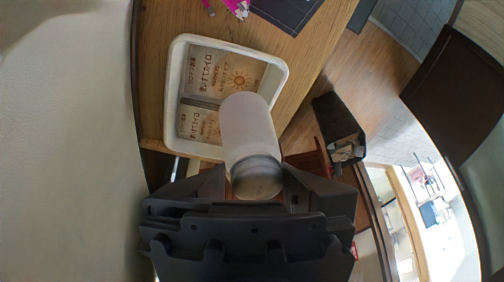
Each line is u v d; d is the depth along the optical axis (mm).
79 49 132
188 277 51
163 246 51
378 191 3130
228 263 51
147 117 394
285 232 56
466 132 730
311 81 347
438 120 1009
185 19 256
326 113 1300
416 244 1508
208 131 392
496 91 445
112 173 283
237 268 51
